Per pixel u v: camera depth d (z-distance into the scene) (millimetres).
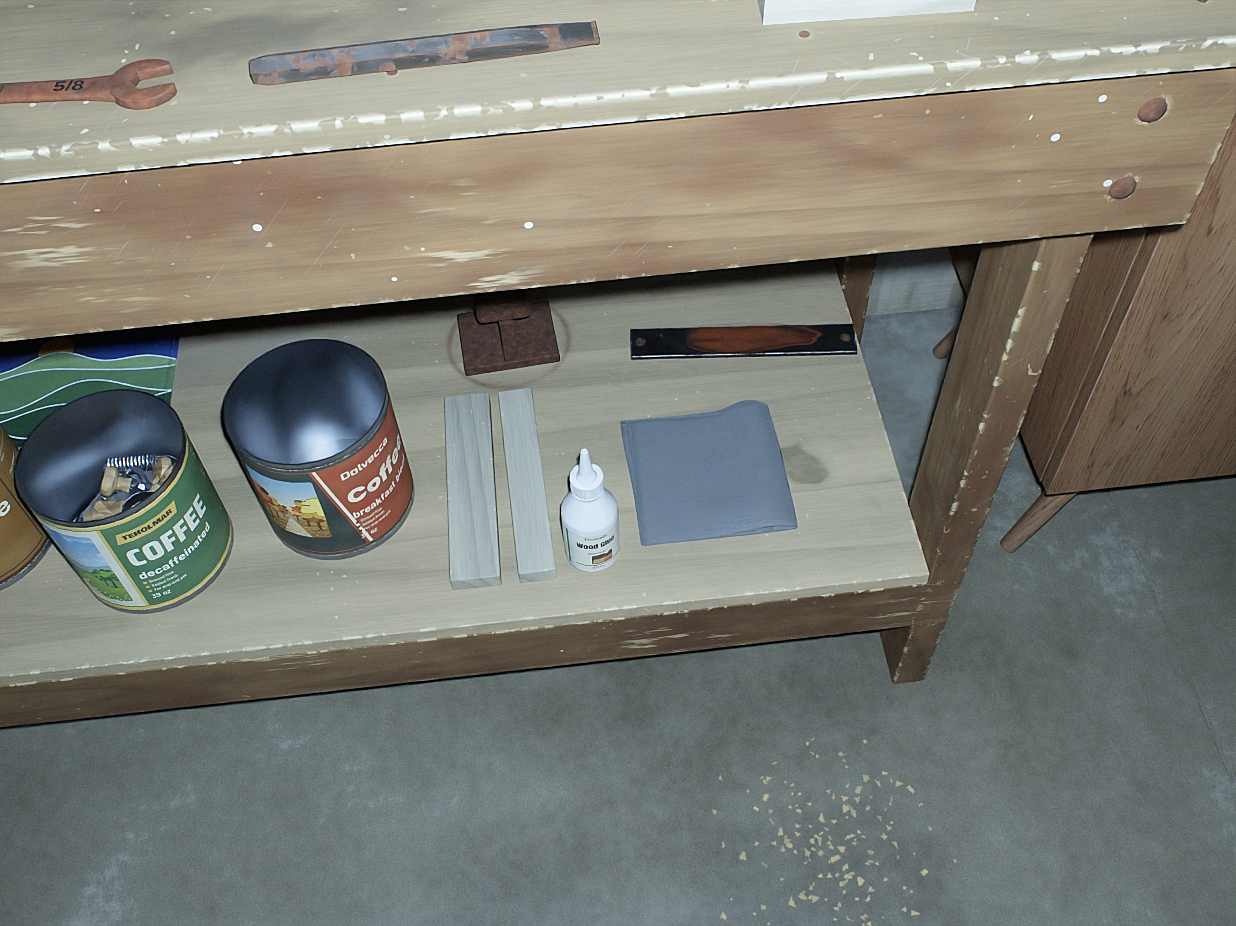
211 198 700
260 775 1378
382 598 1222
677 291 1463
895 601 1257
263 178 693
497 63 670
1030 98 706
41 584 1244
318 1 711
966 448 1069
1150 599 1477
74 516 1240
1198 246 1037
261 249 735
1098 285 1146
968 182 753
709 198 741
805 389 1366
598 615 1213
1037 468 1344
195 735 1409
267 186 697
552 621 1212
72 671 1189
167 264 736
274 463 1120
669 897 1283
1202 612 1464
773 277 1472
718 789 1352
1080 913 1259
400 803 1353
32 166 645
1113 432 1246
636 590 1218
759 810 1336
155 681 1223
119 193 690
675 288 1466
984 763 1360
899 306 1746
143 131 644
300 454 1329
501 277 775
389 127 650
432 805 1351
